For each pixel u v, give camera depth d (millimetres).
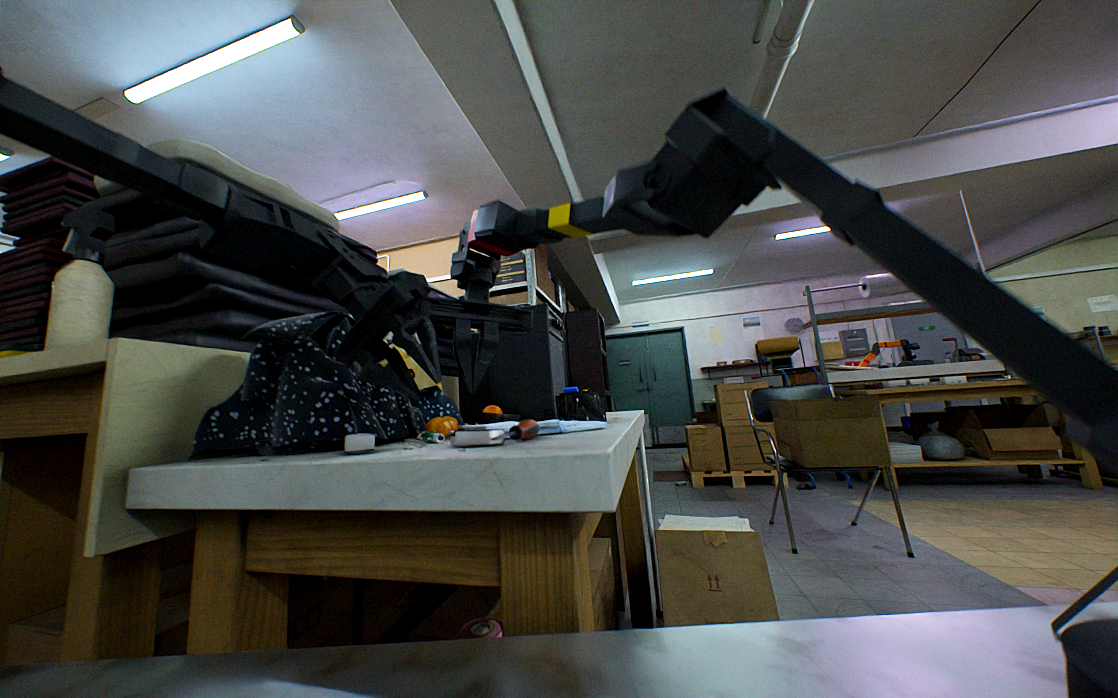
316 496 406
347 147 2661
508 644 334
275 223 405
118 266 761
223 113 2302
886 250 205
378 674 307
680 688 270
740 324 6603
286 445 535
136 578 543
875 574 1732
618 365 7198
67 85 2050
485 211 454
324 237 443
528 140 2131
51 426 602
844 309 6190
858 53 2194
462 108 1875
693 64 2190
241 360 658
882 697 250
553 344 952
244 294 747
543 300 3431
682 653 307
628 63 2155
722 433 3761
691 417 6713
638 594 1462
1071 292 5431
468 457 364
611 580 1375
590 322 1835
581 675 290
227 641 473
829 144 2997
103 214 663
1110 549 1814
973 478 3261
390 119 2439
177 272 693
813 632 322
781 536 2262
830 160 3134
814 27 2017
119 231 839
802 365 6253
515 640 339
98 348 515
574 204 379
